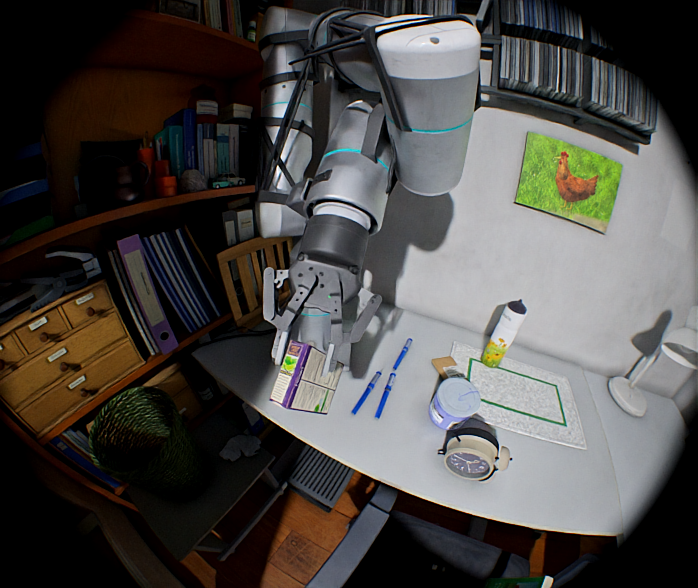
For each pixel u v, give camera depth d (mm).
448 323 792
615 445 301
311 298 245
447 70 118
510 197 536
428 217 684
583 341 560
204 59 377
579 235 466
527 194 492
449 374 565
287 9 213
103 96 268
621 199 351
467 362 612
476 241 642
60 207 298
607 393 456
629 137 239
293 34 246
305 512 730
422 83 135
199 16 223
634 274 394
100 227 423
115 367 375
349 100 612
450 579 258
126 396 384
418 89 142
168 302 516
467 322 766
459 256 688
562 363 600
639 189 303
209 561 456
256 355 594
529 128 420
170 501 384
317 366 248
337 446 395
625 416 363
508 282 639
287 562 527
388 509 289
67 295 254
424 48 104
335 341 240
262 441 1012
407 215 714
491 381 545
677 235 259
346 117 254
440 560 303
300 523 684
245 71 507
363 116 243
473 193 585
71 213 332
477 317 740
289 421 434
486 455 289
